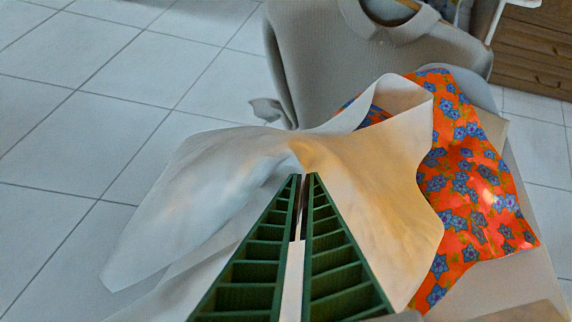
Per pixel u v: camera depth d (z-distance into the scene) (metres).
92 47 1.329
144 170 1.099
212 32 1.516
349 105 0.430
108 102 1.209
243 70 1.429
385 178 0.320
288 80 0.788
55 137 1.098
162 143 1.166
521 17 1.385
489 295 0.348
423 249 0.277
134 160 1.111
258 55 1.498
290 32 0.698
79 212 0.989
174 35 1.457
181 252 0.154
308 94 0.812
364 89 0.812
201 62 1.405
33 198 0.983
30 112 1.127
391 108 0.454
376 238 0.216
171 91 1.293
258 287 0.095
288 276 0.170
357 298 0.097
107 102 1.209
